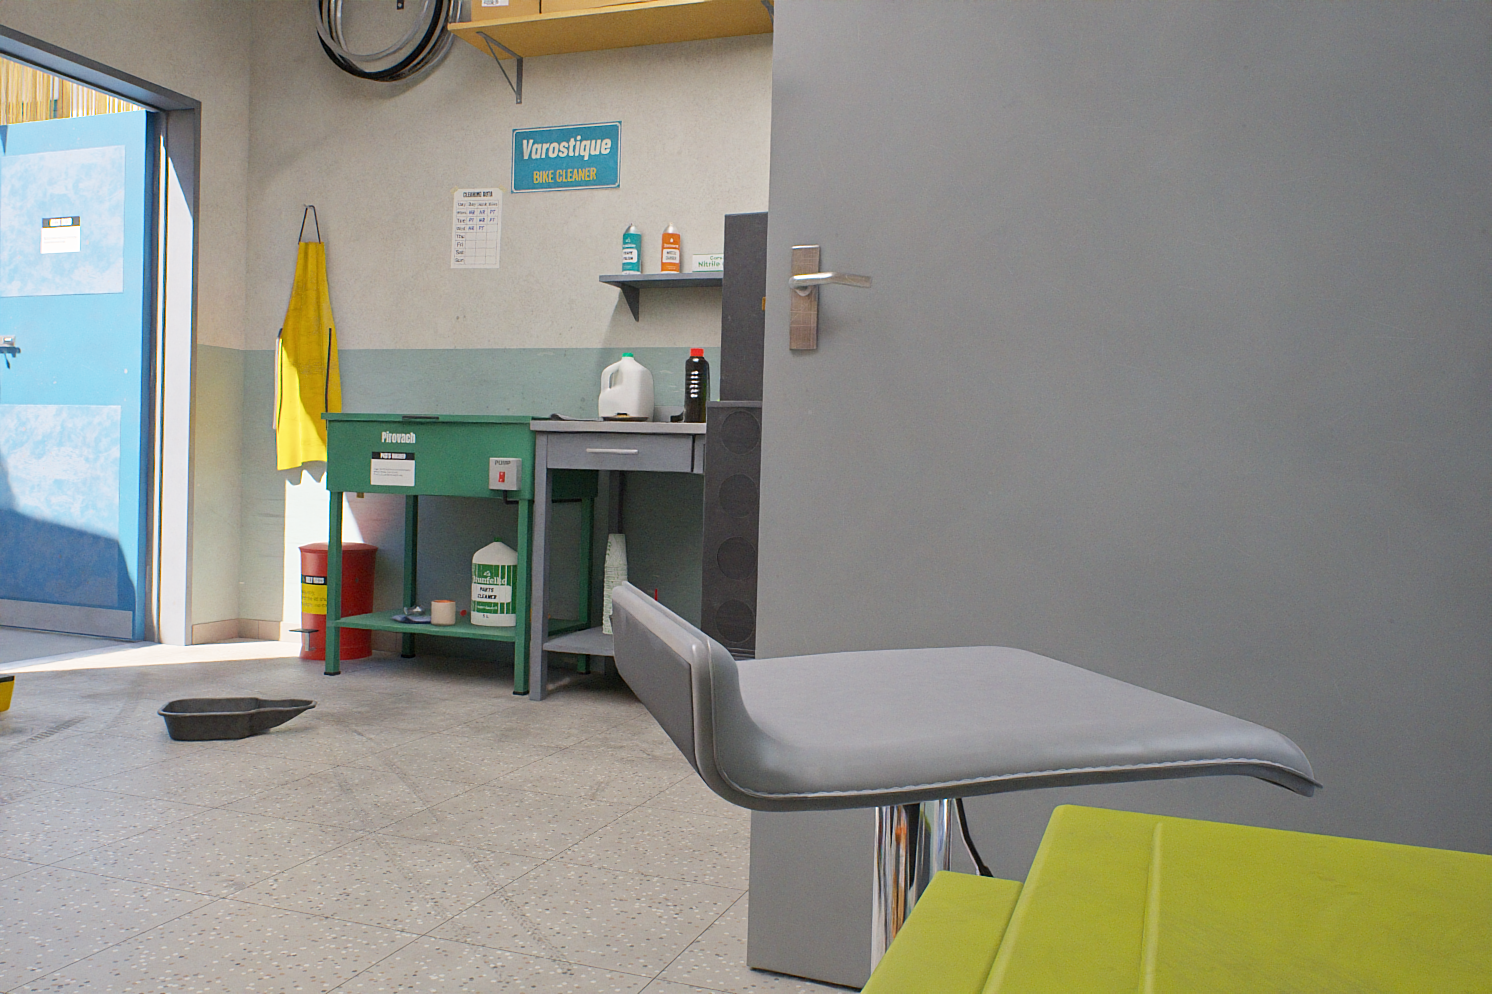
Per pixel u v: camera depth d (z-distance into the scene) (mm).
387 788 2742
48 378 4841
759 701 833
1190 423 1566
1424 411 1467
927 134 1693
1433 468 1464
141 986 1699
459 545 4558
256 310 4876
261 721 3214
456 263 4552
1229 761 724
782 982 1770
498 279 4492
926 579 1698
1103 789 1610
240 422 4891
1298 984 336
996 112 1657
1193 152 1563
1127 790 1599
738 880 2200
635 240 4173
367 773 2867
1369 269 1488
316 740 3183
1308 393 1514
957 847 1684
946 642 1688
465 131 4535
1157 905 396
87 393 4761
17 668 4094
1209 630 1559
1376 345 1486
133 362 4669
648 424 3627
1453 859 453
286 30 4813
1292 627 1523
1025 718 756
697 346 4221
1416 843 1473
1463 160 1450
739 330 3085
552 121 4409
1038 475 1639
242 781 2767
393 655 4575
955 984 353
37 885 2078
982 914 409
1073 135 1619
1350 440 1497
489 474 3847
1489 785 1444
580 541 4383
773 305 1781
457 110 4546
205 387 4711
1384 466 1483
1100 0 1605
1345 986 336
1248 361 1540
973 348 1671
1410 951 363
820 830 1759
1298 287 1518
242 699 3339
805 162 1761
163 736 3181
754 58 4141
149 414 4700
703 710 652
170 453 4666
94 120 4736
